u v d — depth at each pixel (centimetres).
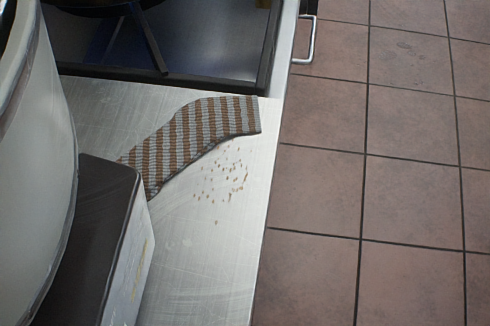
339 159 128.1
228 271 63.0
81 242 47.6
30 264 38.2
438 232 118.0
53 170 40.1
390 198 122.6
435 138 131.9
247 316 60.1
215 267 63.3
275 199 122.0
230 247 64.7
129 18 114.8
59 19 114.8
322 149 129.5
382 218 119.8
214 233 65.6
